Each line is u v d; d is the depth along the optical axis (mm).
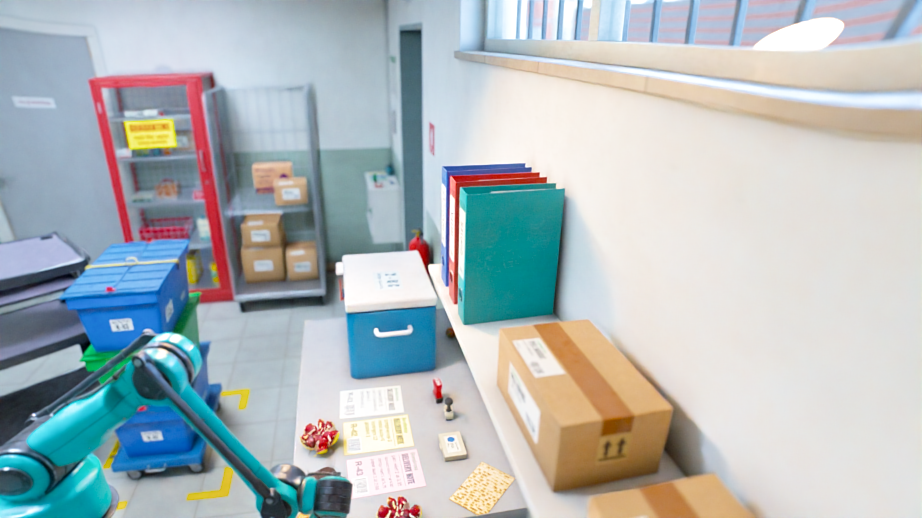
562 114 1121
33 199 4247
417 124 3883
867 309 482
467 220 1076
